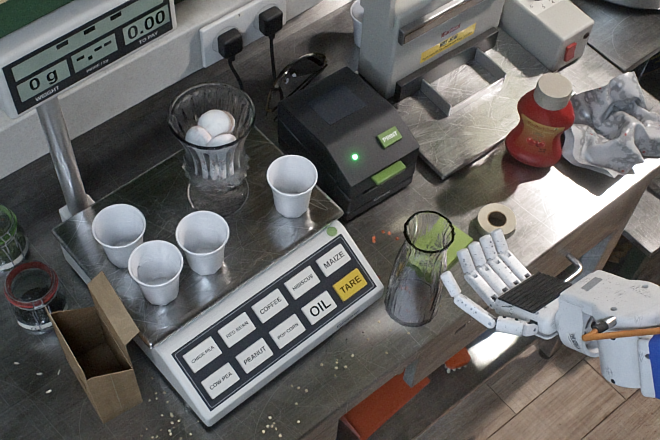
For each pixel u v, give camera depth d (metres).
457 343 1.583
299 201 1.373
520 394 2.347
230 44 1.540
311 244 1.416
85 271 1.358
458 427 2.296
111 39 1.227
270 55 1.660
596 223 1.643
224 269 1.365
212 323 1.344
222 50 1.550
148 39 1.276
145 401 1.372
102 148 1.611
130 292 1.339
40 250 1.500
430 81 1.682
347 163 1.468
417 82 1.655
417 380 1.577
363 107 1.514
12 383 1.379
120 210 1.335
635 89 1.619
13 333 1.422
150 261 1.323
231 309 1.357
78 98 1.445
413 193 1.585
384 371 1.411
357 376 1.405
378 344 1.434
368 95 1.530
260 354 1.356
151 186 1.437
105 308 1.252
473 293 1.487
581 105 1.681
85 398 1.371
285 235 1.399
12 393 1.371
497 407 2.327
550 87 1.481
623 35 1.908
